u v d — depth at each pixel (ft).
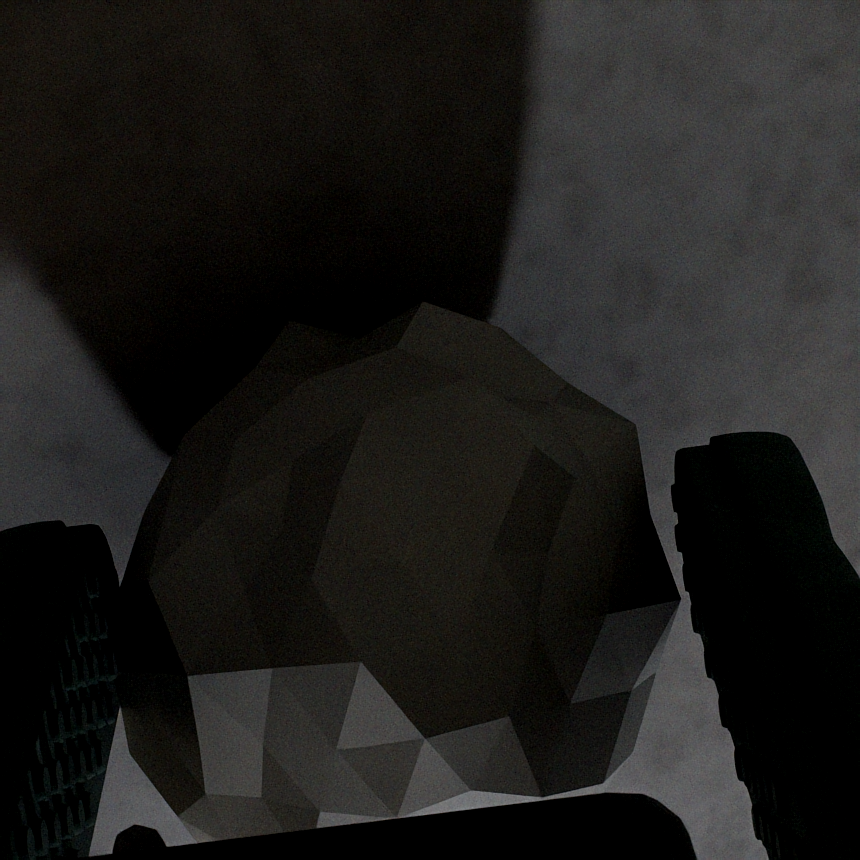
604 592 0.617
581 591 0.613
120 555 0.724
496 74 0.653
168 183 0.648
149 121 0.635
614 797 0.284
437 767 0.592
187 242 0.661
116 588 0.661
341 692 0.583
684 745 0.842
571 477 0.613
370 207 0.669
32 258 0.652
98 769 0.604
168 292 0.670
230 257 0.668
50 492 0.702
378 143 0.657
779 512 0.594
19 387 0.677
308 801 0.614
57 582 0.614
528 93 0.659
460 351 0.638
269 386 0.626
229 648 0.598
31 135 0.628
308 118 0.647
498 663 0.596
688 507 0.633
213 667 0.598
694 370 0.737
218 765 0.625
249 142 0.646
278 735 0.604
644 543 0.632
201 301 0.674
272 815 0.629
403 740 0.588
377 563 0.586
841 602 0.538
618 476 0.640
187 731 0.625
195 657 0.602
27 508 0.704
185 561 0.605
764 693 0.508
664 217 0.698
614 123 0.673
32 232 0.646
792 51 0.673
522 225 0.686
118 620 0.652
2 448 0.688
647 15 0.654
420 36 0.640
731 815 0.872
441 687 0.588
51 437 0.690
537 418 0.621
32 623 0.592
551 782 0.610
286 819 0.626
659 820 0.279
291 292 0.680
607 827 0.277
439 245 0.683
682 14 0.656
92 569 0.630
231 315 0.680
